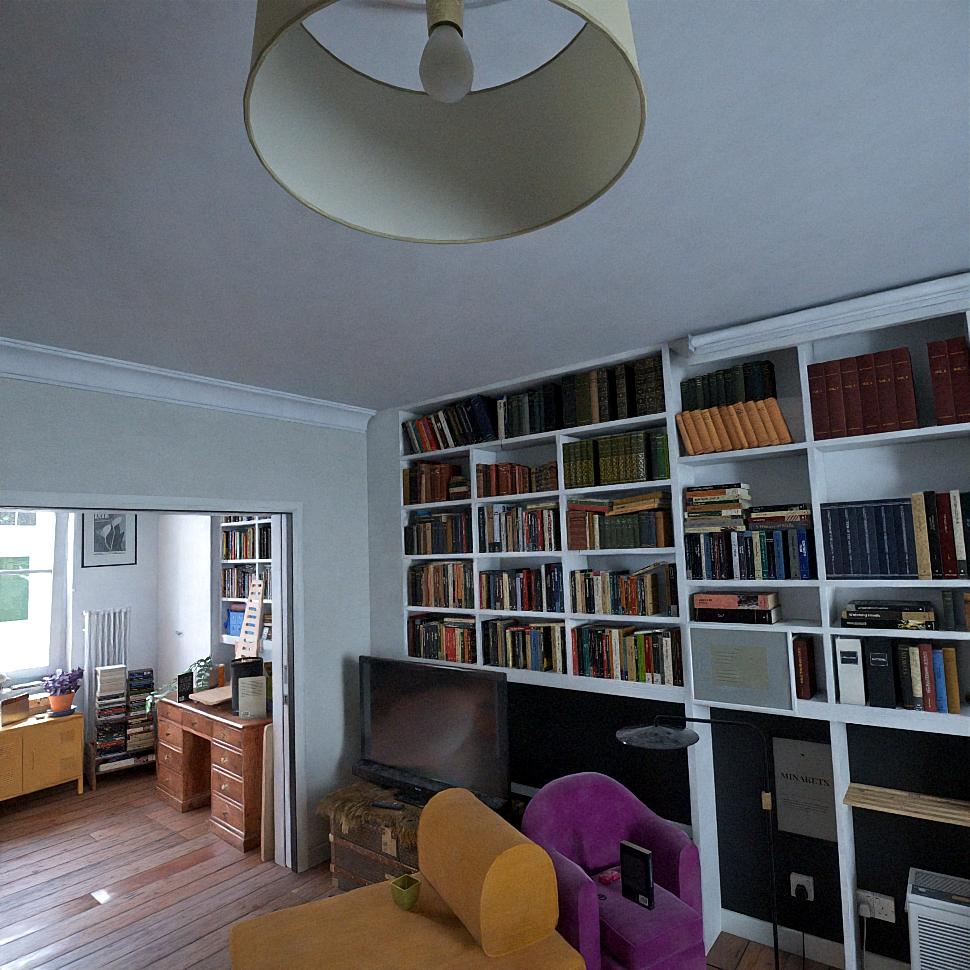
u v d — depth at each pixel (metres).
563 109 0.770
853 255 2.003
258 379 3.199
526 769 3.451
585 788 2.645
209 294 2.126
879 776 2.417
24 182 1.435
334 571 3.800
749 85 1.222
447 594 3.610
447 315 2.419
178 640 5.401
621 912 2.240
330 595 3.759
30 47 1.048
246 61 1.113
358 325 2.488
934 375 2.211
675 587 2.768
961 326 2.335
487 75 1.176
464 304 2.315
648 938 2.104
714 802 2.795
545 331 2.645
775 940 2.273
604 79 0.700
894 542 2.264
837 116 1.320
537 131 0.799
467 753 3.053
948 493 2.173
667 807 2.943
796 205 1.685
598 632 2.992
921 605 2.206
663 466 2.838
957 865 2.241
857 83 1.220
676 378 2.883
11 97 1.162
